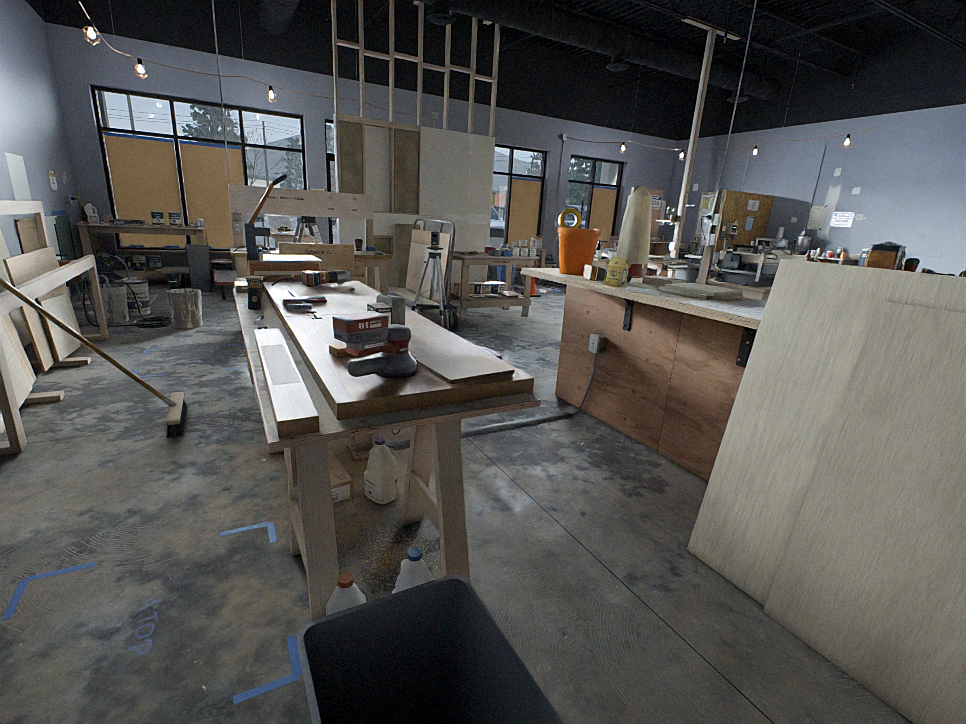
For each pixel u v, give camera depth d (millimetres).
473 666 836
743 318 1837
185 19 6785
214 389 3319
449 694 924
